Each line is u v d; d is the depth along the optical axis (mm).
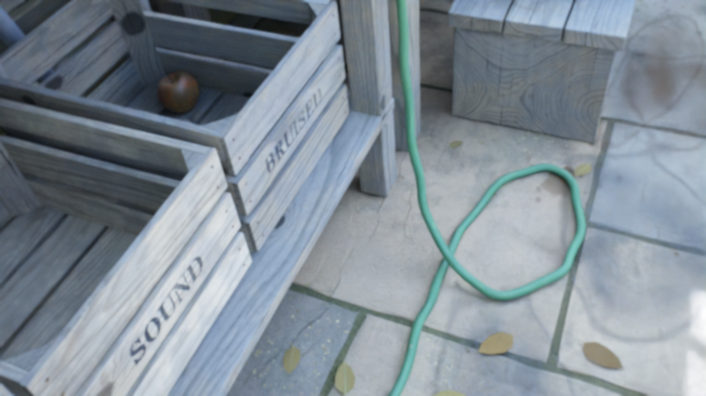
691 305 1032
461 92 1334
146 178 825
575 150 1289
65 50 1008
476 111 1353
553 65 1207
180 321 760
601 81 1191
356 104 1099
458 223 1189
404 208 1225
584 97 1228
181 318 763
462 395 956
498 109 1327
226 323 841
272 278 884
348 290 1108
